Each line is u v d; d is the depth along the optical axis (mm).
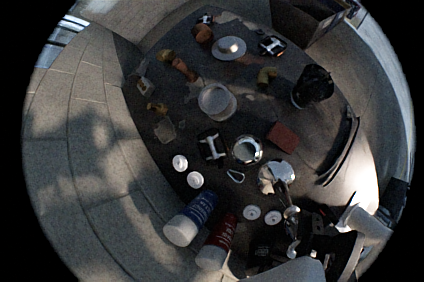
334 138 260
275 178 271
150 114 438
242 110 342
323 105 269
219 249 197
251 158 197
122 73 635
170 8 1420
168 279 134
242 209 345
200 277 188
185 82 392
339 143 254
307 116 288
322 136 274
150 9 1169
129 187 275
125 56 875
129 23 1161
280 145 268
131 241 163
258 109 329
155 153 432
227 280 215
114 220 169
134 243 165
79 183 139
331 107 260
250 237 335
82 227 82
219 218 328
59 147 112
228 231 264
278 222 310
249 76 333
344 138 246
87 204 131
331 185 260
